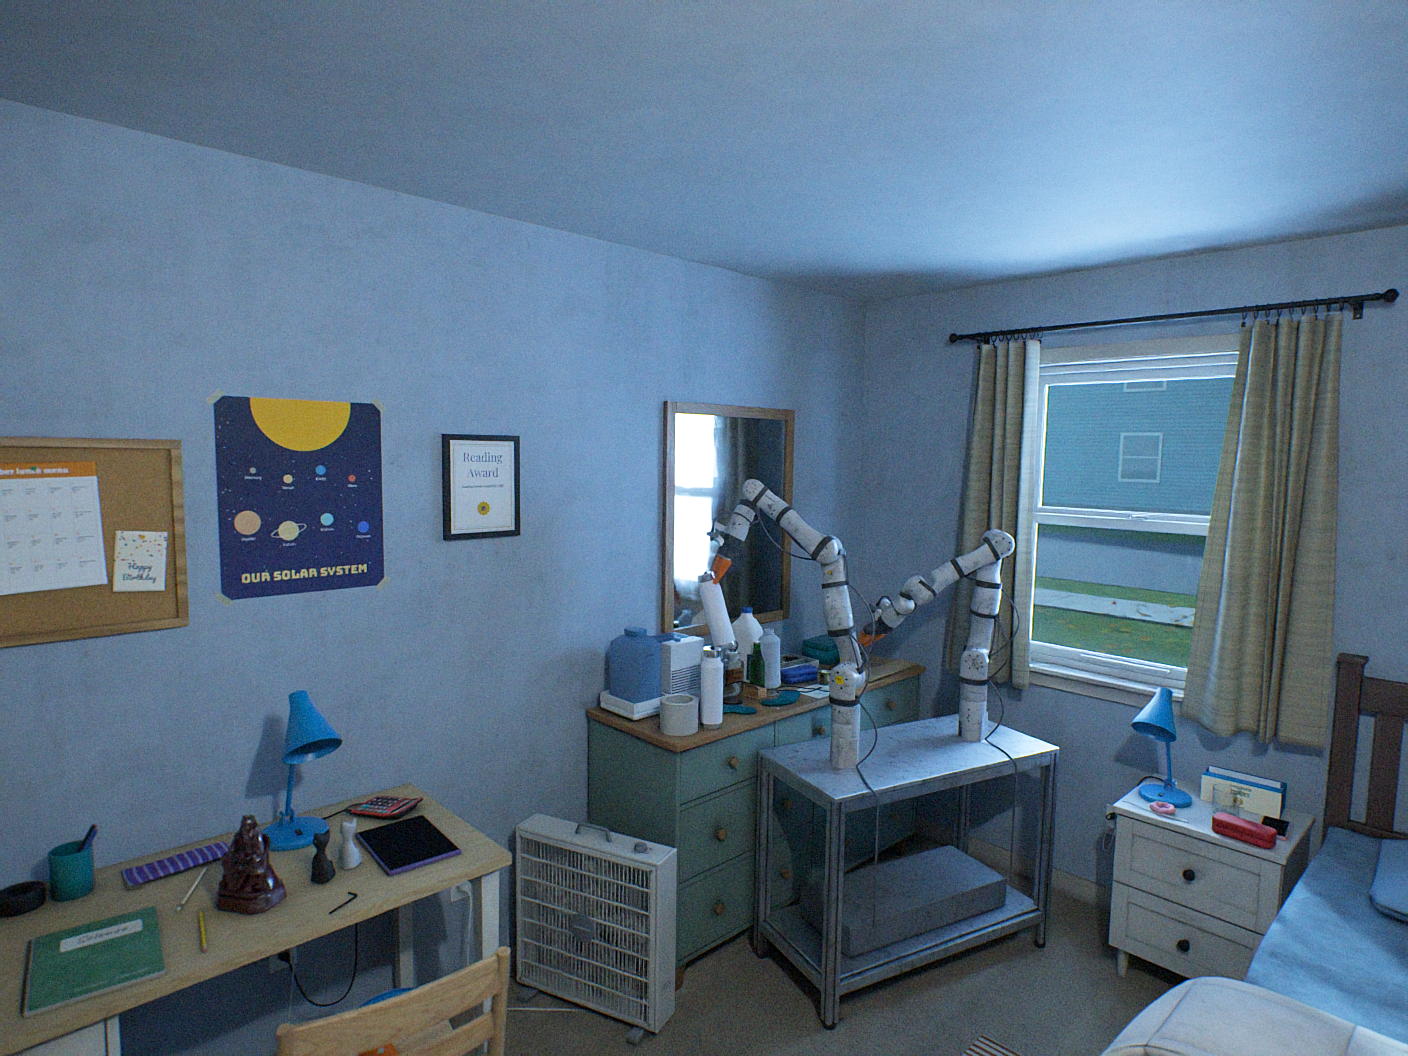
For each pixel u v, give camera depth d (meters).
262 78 1.583
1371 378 2.511
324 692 2.246
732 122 1.758
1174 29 1.349
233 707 2.092
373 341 2.261
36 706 1.816
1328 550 2.518
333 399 2.201
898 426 3.724
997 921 2.815
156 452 1.924
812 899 2.762
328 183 2.148
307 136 1.877
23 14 1.360
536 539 2.675
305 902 1.778
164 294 1.919
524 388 2.600
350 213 2.192
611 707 2.798
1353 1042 1.493
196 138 1.900
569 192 2.255
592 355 2.770
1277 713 2.676
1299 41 1.381
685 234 2.672
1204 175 2.039
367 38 1.421
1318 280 2.592
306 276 2.129
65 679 1.848
